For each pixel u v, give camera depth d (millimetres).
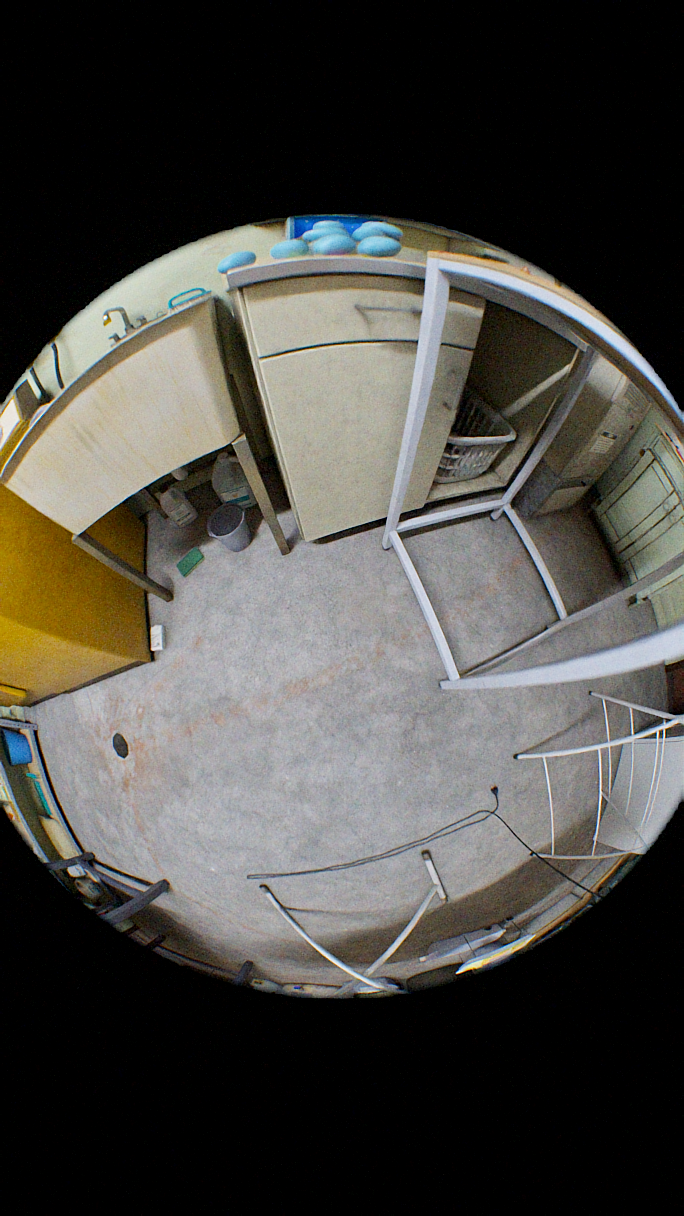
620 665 162
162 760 735
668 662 666
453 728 761
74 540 424
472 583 903
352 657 842
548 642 825
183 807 679
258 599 908
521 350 414
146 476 416
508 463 832
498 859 561
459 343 295
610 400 267
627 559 760
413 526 836
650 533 548
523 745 719
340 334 267
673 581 453
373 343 296
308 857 629
